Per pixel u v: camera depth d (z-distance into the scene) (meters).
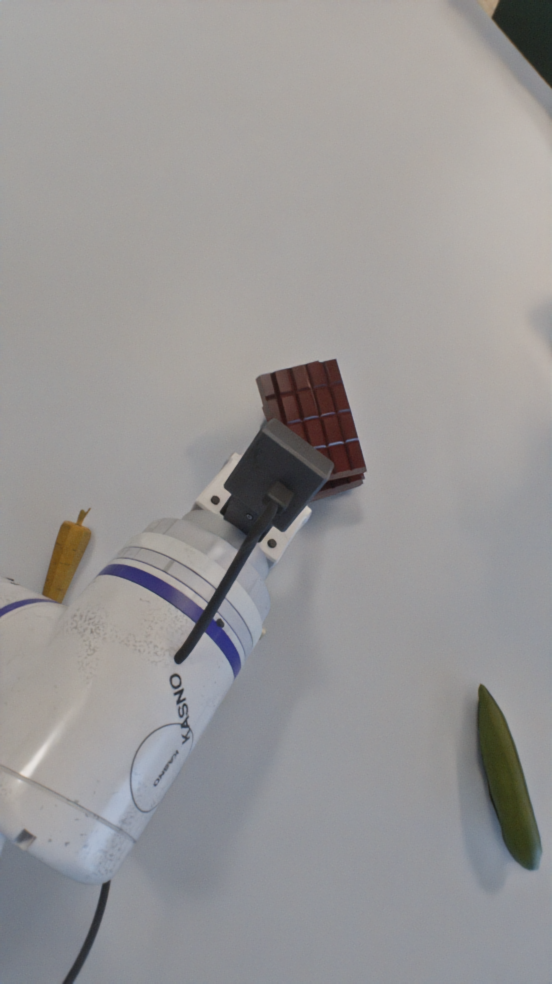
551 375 0.500
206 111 0.557
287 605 0.460
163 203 0.533
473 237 0.528
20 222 0.530
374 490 0.478
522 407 0.494
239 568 0.206
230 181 0.538
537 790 0.431
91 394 0.494
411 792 0.432
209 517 0.287
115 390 0.495
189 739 0.221
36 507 0.475
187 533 0.261
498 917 0.412
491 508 0.476
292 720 0.443
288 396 0.416
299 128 0.553
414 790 0.432
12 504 0.475
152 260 0.520
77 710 0.190
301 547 0.469
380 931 0.410
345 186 0.538
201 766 0.436
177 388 0.495
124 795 0.187
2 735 0.181
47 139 0.550
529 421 0.491
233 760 0.437
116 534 0.471
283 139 0.549
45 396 0.494
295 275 0.517
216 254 0.521
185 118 0.555
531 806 0.398
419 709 0.444
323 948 0.408
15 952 0.406
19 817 0.163
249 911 0.413
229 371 0.498
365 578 0.465
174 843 0.423
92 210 0.532
